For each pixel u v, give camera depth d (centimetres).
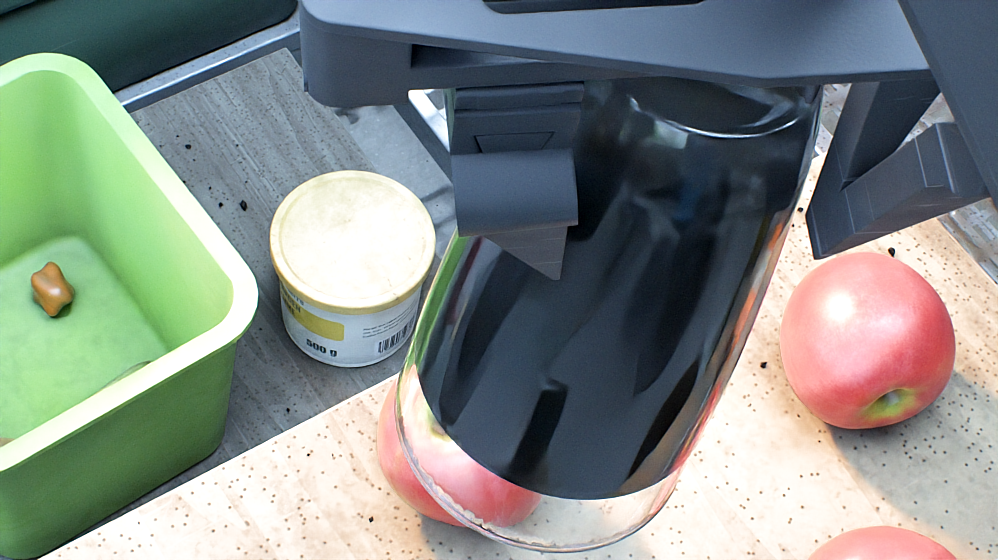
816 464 70.7
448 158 137.9
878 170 31.8
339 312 96.6
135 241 98.0
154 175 91.1
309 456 68.7
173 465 96.2
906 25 23.7
